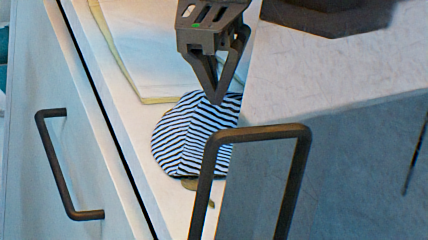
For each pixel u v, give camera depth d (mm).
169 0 1365
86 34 1312
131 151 1169
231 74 1119
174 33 1311
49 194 1559
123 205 1213
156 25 1322
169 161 1141
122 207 1213
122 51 1278
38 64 1563
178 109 1195
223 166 1124
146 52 1279
